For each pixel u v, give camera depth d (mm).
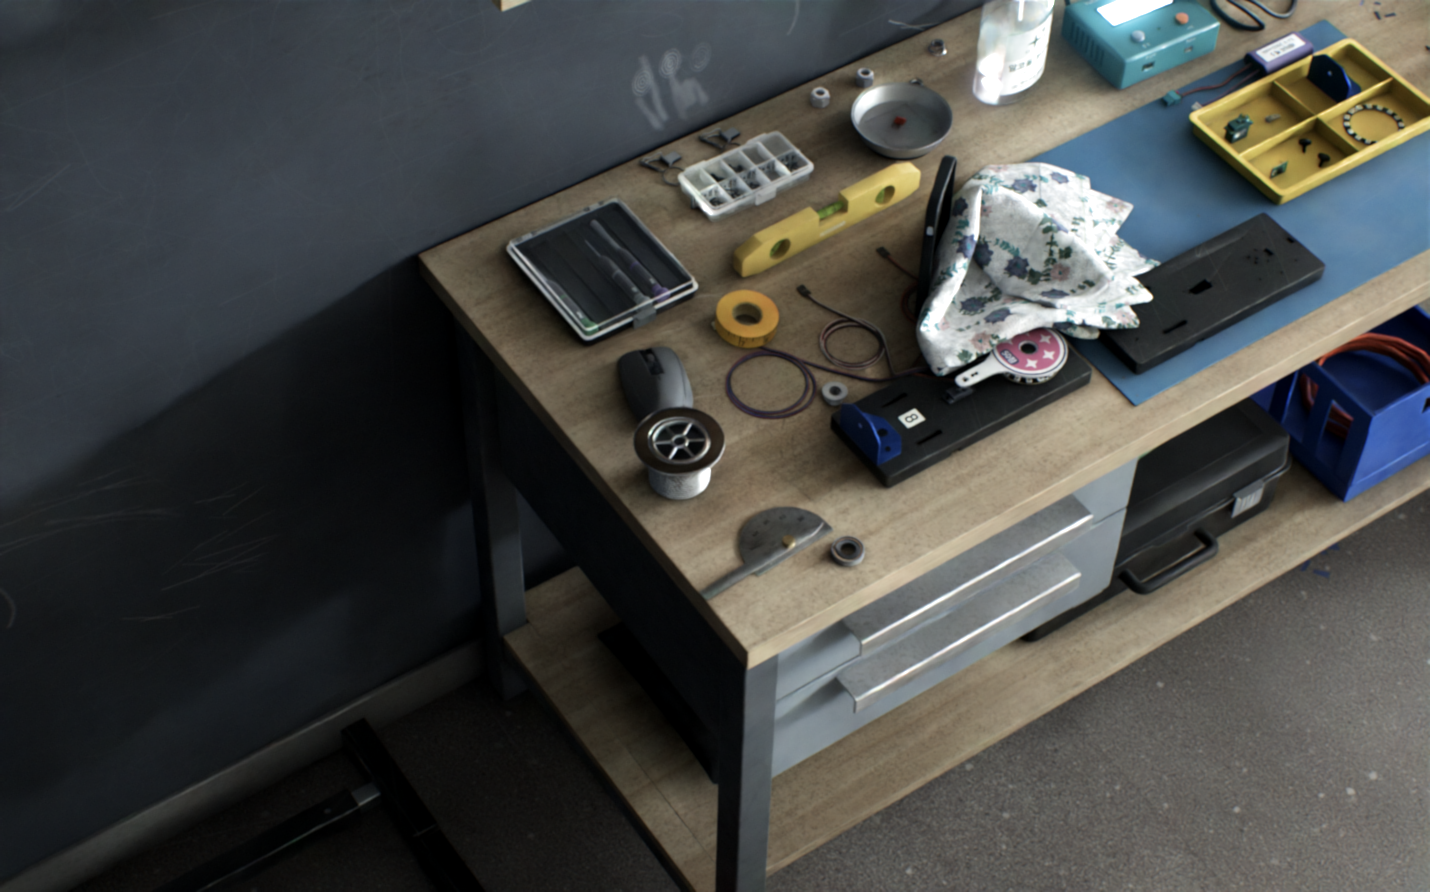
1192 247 2487
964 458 2299
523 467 2597
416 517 2765
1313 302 2440
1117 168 2562
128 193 2192
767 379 2360
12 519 2383
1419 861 2900
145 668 2659
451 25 2287
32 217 2145
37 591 2474
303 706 2881
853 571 2209
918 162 2565
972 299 2411
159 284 2289
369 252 2428
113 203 2189
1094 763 2981
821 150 2575
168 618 2625
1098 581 2553
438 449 2705
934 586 2301
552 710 2849
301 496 2620
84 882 2846
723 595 2188
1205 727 3019
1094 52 2647
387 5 2224
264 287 2374
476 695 3029
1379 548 3210
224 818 2906
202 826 2898
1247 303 2412
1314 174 2531
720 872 2553
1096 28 2640
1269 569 2980
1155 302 2410
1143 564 2930
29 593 2469
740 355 2380
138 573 2547
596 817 2917
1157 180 2552
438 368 2611
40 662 2550
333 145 2301
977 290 2421
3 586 2440
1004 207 2385
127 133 2145
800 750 2408
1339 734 3016
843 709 2403
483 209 2485
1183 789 2959
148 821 2837
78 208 2169
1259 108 2624
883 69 2661
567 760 2969
